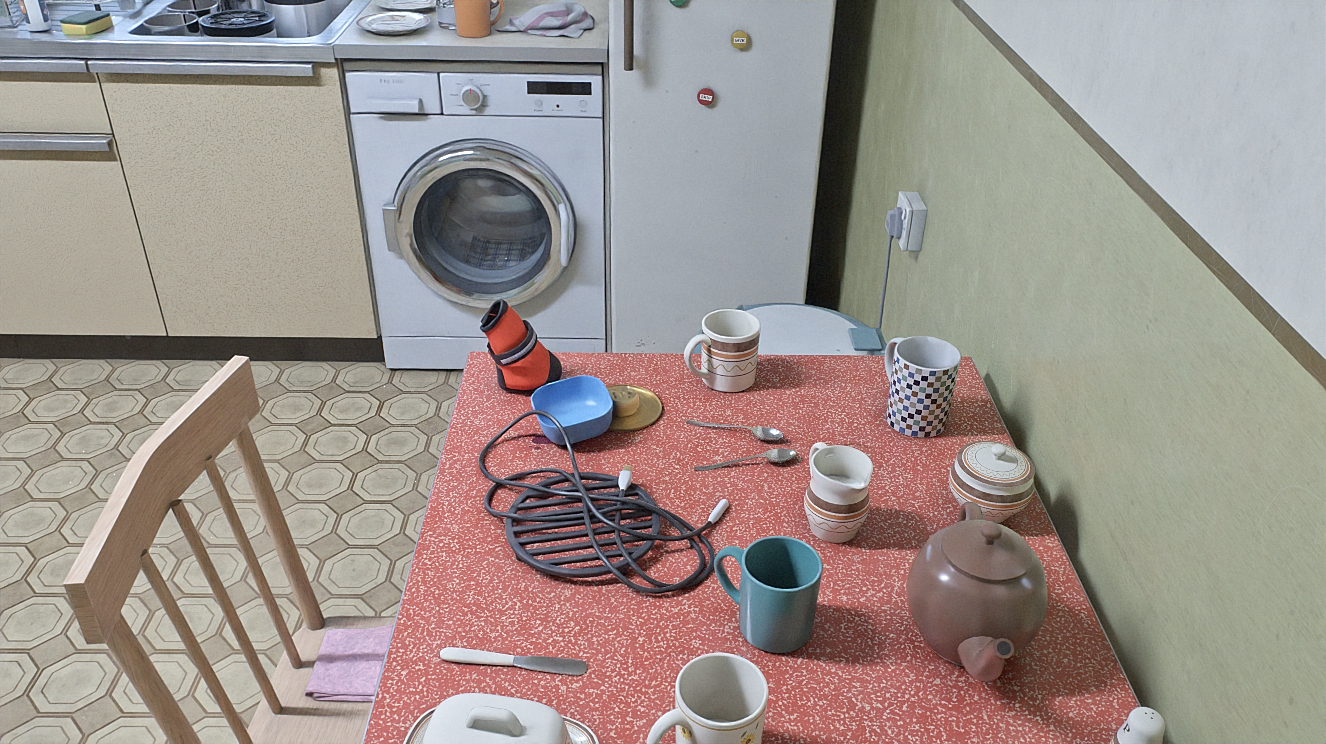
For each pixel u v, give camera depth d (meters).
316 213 2.610
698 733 0.918
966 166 1.729
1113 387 1.182
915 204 1.984
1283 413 0.868
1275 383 0.879
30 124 2.479
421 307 2.779
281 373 2.878
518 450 1.373
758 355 1.582
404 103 2.455
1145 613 1.102
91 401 2.748
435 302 2.772
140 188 2.568
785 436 1.411
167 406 2.736
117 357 2.915
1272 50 0.888
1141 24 1.123
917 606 1.064
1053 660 1.093
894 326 2.214
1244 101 0.929
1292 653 0.853
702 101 2.429
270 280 2.708
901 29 2.178
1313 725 0.825
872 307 2.428
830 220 2.986
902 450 1.391
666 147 2.499
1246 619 0.918
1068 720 1.029
